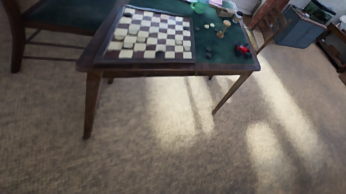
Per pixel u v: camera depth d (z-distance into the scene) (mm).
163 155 903
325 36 4170
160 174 840
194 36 867
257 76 1884
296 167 1280
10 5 647
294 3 2902
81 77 972
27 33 994
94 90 590
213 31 1000
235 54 942
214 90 1415
